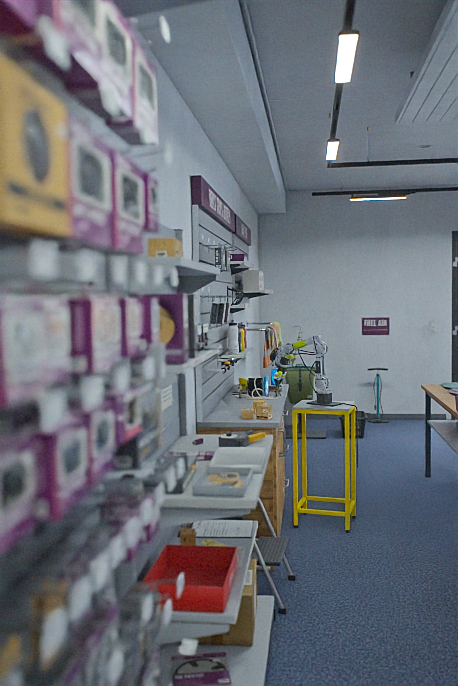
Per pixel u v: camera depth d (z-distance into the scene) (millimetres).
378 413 8110
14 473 928
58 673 1551
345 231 8178
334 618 3190
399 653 2869
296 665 2790
